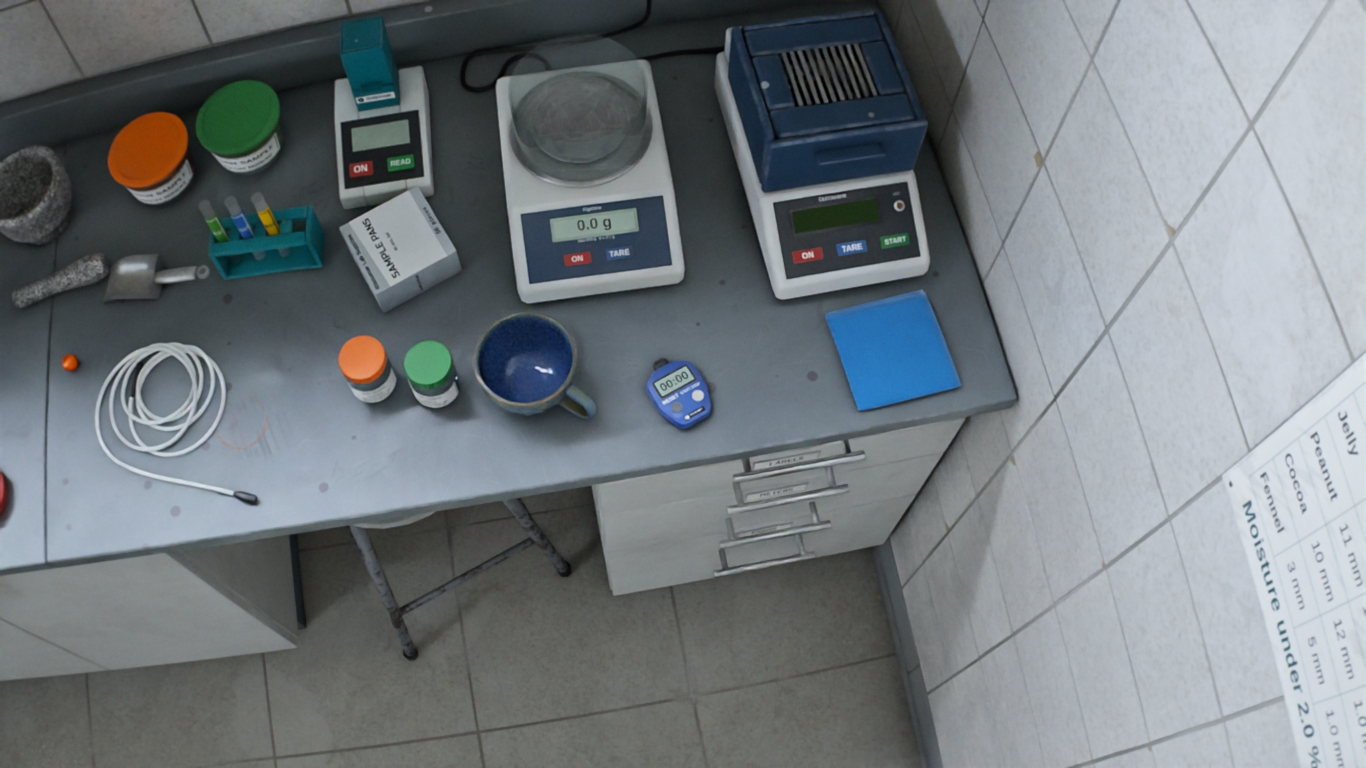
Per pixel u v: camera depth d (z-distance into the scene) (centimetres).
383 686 208.9
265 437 132.8
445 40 152.1
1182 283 93.0
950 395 135.6
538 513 223.2
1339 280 70.0
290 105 152.5
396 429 133.4
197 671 208.8
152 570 148.4
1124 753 116.7
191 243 143.6
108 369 136.3
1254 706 88.1
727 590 217.2
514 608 215.5
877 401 134.2
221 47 145.8
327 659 210.7
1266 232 78.5
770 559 200.6
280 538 203.4
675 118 151.2
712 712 207.8
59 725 202.9
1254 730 87.9
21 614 158.0
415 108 144.8
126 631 174.7
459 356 137.2
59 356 137.0
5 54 135.2
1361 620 70.8
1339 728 74.0
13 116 142.5
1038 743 143.9
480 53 155.2
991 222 135.8
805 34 134.0
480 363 130.0
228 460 131.6
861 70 144.4
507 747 204.7
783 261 136.8
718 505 165.4
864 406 134.1
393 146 143.8
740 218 145.0
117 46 140.8
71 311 139.6
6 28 131.0
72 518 128.2
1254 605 87.1
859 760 204.0
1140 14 90.4
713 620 214.8
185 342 137.8
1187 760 101.2
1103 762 122.5
